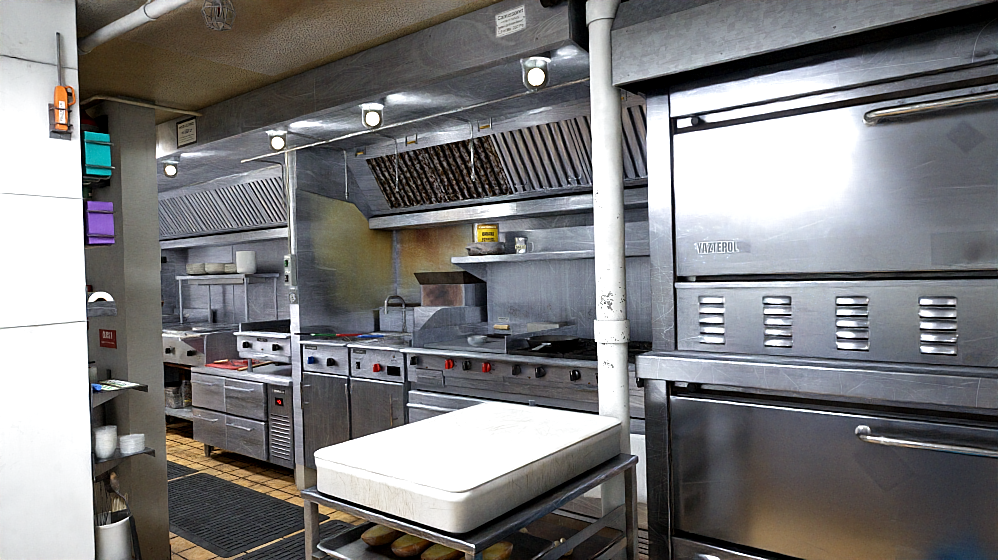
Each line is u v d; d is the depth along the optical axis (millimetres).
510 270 3676
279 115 2625
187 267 5625
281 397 3971
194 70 2463
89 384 1825
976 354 1344
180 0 1681
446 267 4169
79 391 1803
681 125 1759
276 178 4628
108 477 1953
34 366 1720
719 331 1670
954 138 1356
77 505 1794
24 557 1696
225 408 4346
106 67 2399
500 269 3721
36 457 1720
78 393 1801
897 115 1418
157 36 2110
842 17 1351
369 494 1338
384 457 1417
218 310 5971
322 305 3972
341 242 4094
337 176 4062
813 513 1545
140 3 1855
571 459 1487
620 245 1748
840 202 1492
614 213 1740
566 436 1550
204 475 4194
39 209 1735
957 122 1352
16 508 1684
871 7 1317
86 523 1811
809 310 1541
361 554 1458
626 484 1672
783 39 1424
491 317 3772
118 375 2832
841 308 1496
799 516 1565
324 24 2049
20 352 1696
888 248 1435
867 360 1488
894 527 1442
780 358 1606
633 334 3208
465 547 1168
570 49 2307
